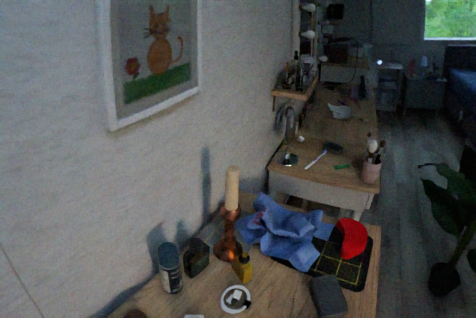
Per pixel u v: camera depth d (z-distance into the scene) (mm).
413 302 438
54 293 194
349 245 360
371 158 689
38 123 246
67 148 273
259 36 805
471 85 1516
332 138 1054
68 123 280
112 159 331
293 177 844
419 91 2149
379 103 2595
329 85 1821
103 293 259
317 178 778
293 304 260
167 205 424
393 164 1505
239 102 689
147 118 398
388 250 760
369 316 193
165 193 422
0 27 220
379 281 601
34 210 216
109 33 319
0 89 214
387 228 913
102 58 312
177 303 282
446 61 2153
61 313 188
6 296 143
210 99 561
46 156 247
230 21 640
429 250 651
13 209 195
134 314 234
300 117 1217
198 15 486
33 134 239
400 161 1513
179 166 462
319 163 873
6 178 199
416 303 428
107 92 312
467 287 386
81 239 259
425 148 1564
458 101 1705
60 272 214
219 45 594
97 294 249
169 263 305
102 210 301
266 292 298
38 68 255
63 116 275
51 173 248
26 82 241
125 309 257
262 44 829
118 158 340
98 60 319
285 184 862
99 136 317
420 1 2445
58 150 262
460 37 2167
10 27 230
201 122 530
